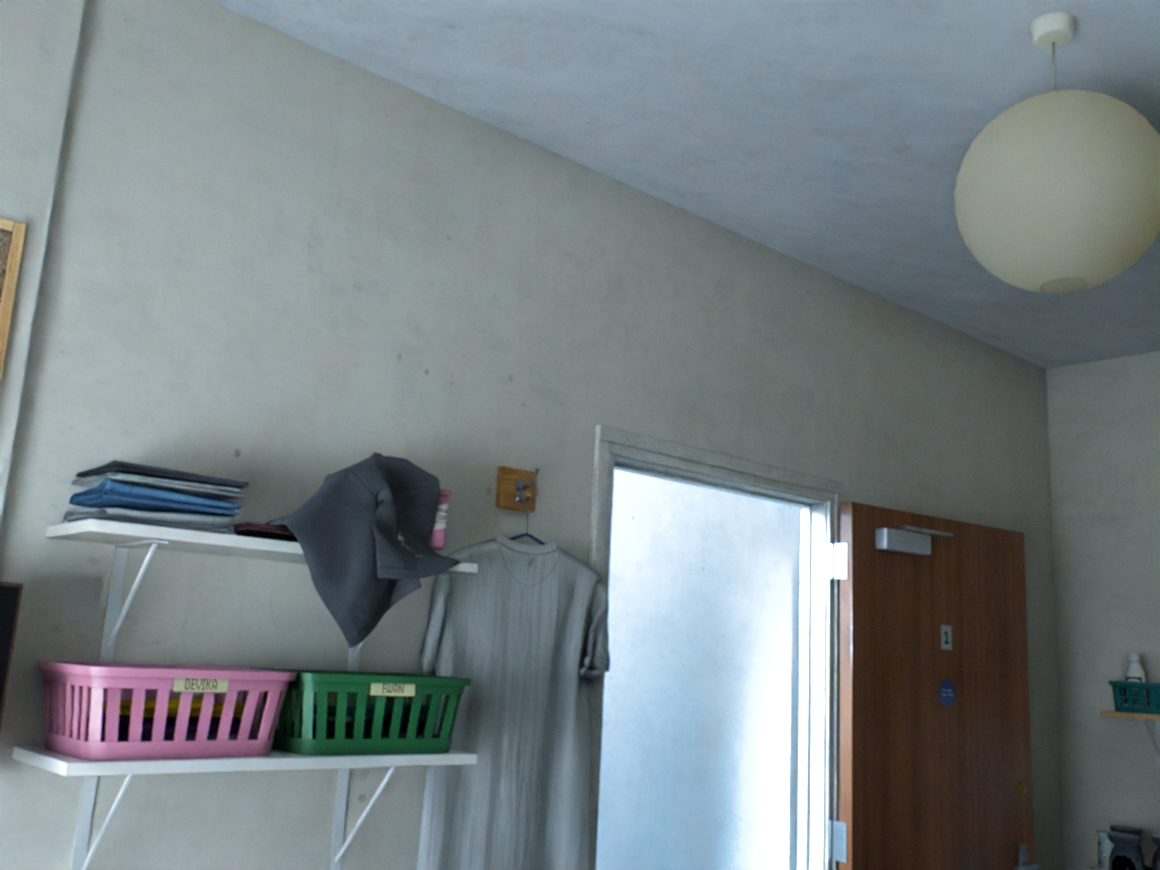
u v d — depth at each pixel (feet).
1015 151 5.984
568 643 7.886
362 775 6.852
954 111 7.661
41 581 5.750
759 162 8.585
